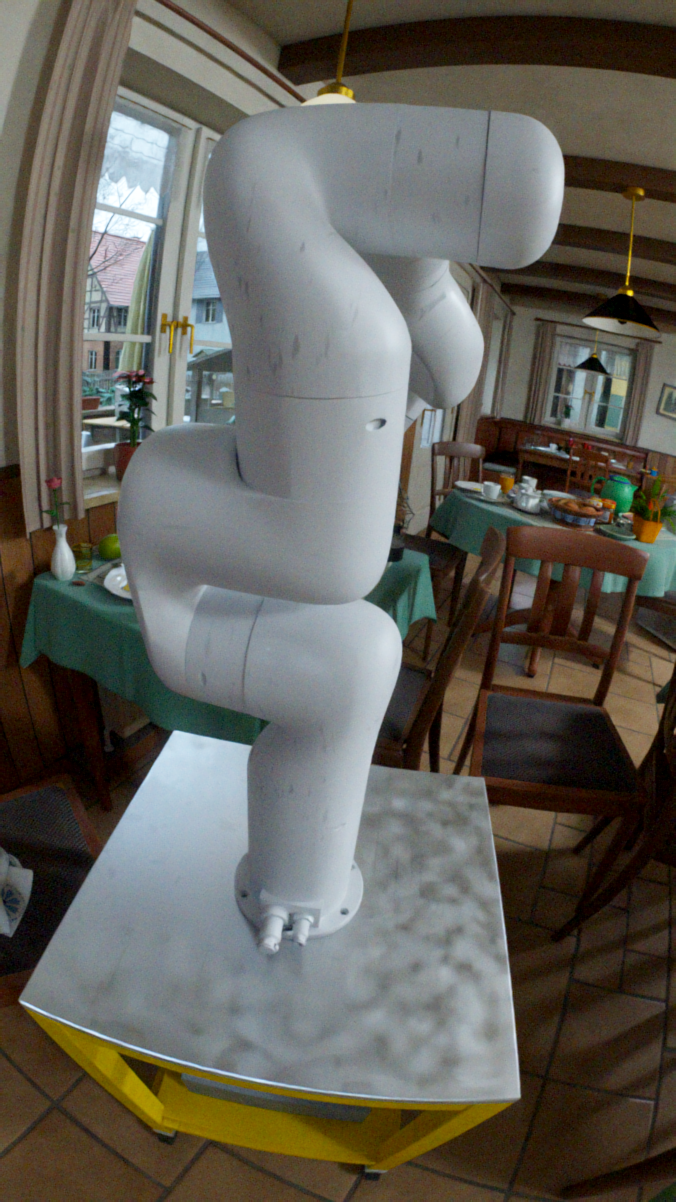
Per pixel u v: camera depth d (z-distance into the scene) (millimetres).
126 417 1435
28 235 817
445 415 4305
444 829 543
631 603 1273
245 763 613
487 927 420
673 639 2722
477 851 513
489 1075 277
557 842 1406
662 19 734
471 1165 549
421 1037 312
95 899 396
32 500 1067
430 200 191
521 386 6054
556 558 1302
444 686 1035
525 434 6177
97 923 372
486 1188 498
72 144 797
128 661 938
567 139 1699
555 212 189
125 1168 474
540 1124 619
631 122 1387
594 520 1961
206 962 360
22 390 955
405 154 179
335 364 198
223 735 867
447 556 2385
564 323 5475
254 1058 284
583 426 6029
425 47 1092
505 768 1064
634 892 1204
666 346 5092
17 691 1221
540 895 1218
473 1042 307
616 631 1302
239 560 258
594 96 1288
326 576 260
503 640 1359
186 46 960
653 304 4314
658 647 2755
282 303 186
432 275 372
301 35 1183
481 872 485
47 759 1357
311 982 357
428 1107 274
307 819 351
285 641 311
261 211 172
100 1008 296
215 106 1230
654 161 1641
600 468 4784
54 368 1008
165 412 1737
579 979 958
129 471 265
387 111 177
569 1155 540
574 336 5563
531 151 167
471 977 368
